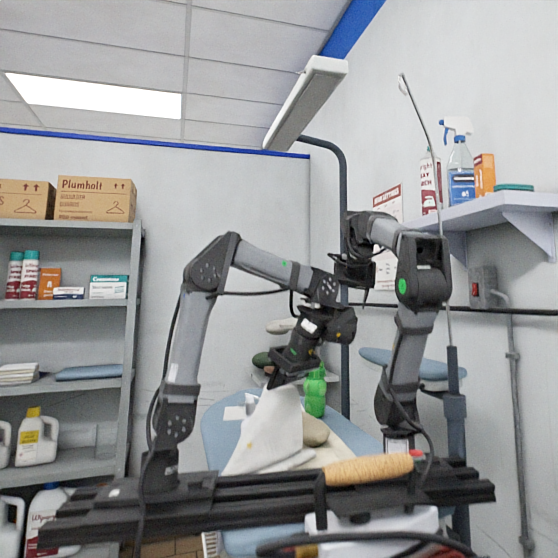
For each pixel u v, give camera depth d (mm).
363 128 2324
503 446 1239
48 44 3001
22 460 2210
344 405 1713
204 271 877
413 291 820
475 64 1451
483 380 1332
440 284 842
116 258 2738
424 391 1264
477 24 1452
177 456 826
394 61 2018
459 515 986
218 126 4500
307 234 3161
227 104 3985
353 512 674
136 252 2398
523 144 1227
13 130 2664
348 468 697
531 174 1194
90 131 4573
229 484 883
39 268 2433
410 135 1840
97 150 2807
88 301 2289
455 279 1492
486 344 1328
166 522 743
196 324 869
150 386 2680
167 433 806
